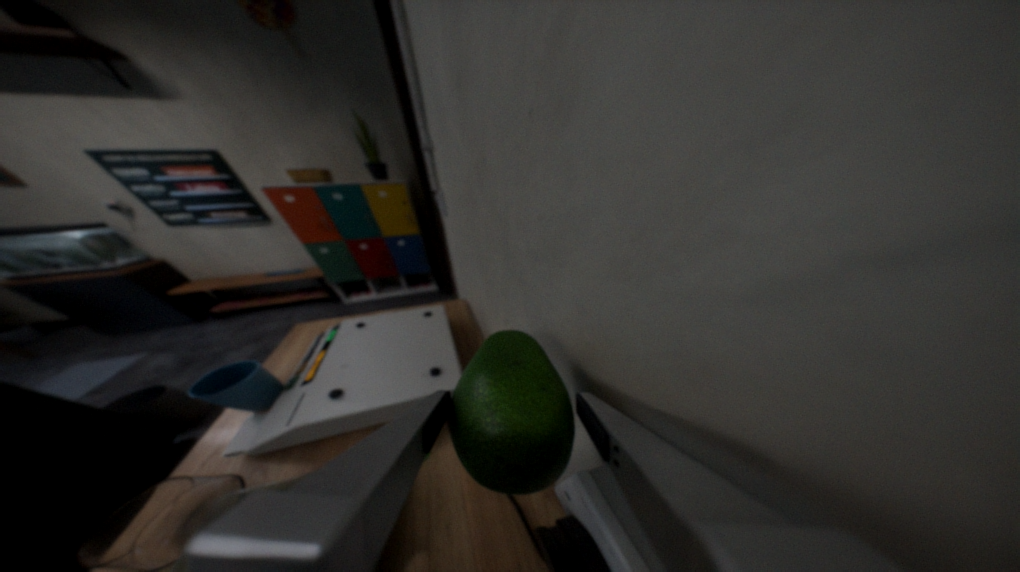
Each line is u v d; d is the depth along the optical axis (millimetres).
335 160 1778
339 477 55
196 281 2041
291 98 1498
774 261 52
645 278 86
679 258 72
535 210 152
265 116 1523
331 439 355
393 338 473
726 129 54
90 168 1478
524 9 109
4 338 1786
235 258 2070
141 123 1408
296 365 508
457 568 231
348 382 370
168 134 1466
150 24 1194
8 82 1201
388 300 2340
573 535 123
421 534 254
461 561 235
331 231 1770
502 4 125
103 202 1579
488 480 81
